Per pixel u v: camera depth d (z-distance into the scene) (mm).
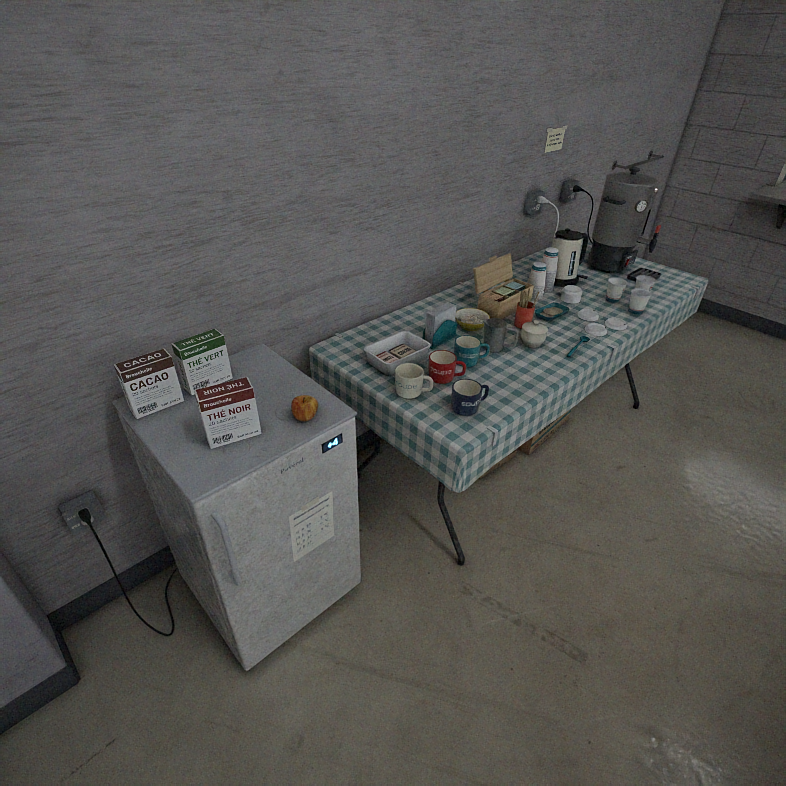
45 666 1493
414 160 1899
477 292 2054
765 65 3009
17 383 1306
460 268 2396
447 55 1788
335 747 1474
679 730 1528
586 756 1468
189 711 1542
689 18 2830
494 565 1981
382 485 2311
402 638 1738
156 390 1352
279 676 1630
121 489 1659
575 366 1792
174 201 1374
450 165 2043
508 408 1587
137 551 1818
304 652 1693
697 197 3535
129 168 1265
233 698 1574
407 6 1595
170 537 1669
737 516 2206
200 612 1799
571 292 2176
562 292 2211
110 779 1401
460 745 1484
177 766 1428
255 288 1670
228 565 1314
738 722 1549
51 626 1646
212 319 1612
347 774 1421
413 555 2010
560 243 2258
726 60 3131
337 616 1798
